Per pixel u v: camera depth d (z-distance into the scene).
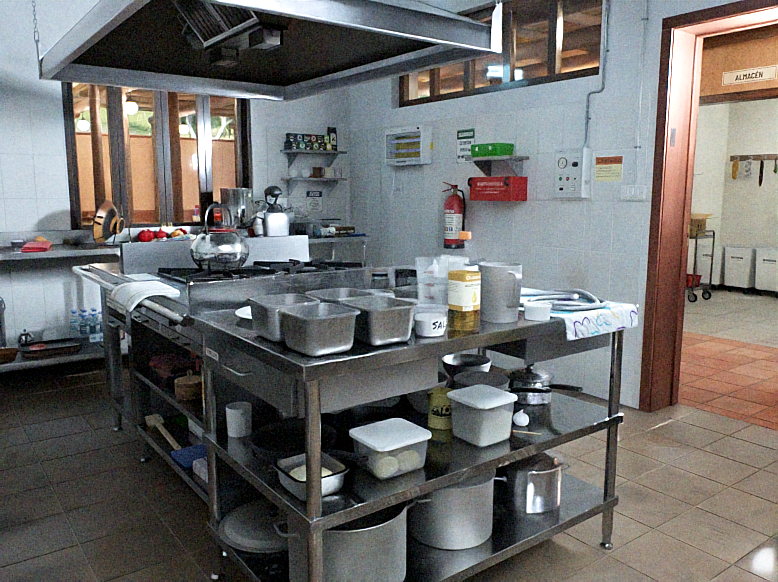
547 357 2.087
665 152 3.564
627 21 3.683
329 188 5.955
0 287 4.511
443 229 5.109
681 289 3.798
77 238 4.733
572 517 2.169
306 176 5.652
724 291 8.369
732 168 8.626
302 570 1.722
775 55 5.170
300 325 1.506
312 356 1.517
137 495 2.745
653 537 2.420
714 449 3.246
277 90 4.079
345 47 3.301
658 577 2.169
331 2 2.151
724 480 2.898
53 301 4.723
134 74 3.561
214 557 2.132
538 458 2.228
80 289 4.823
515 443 2.004
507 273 1.881
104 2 2.197
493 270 1.885
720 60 5.517
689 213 3.777
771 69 5.199
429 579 1.821
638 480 2.896
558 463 2.229
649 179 3.655
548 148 4.208
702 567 2.228
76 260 4.782
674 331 3.835
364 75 3.407
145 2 1.949
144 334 2.977
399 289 2.181
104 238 4.544
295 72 3.849
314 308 1.653
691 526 2.500
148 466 3.032
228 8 2.759
